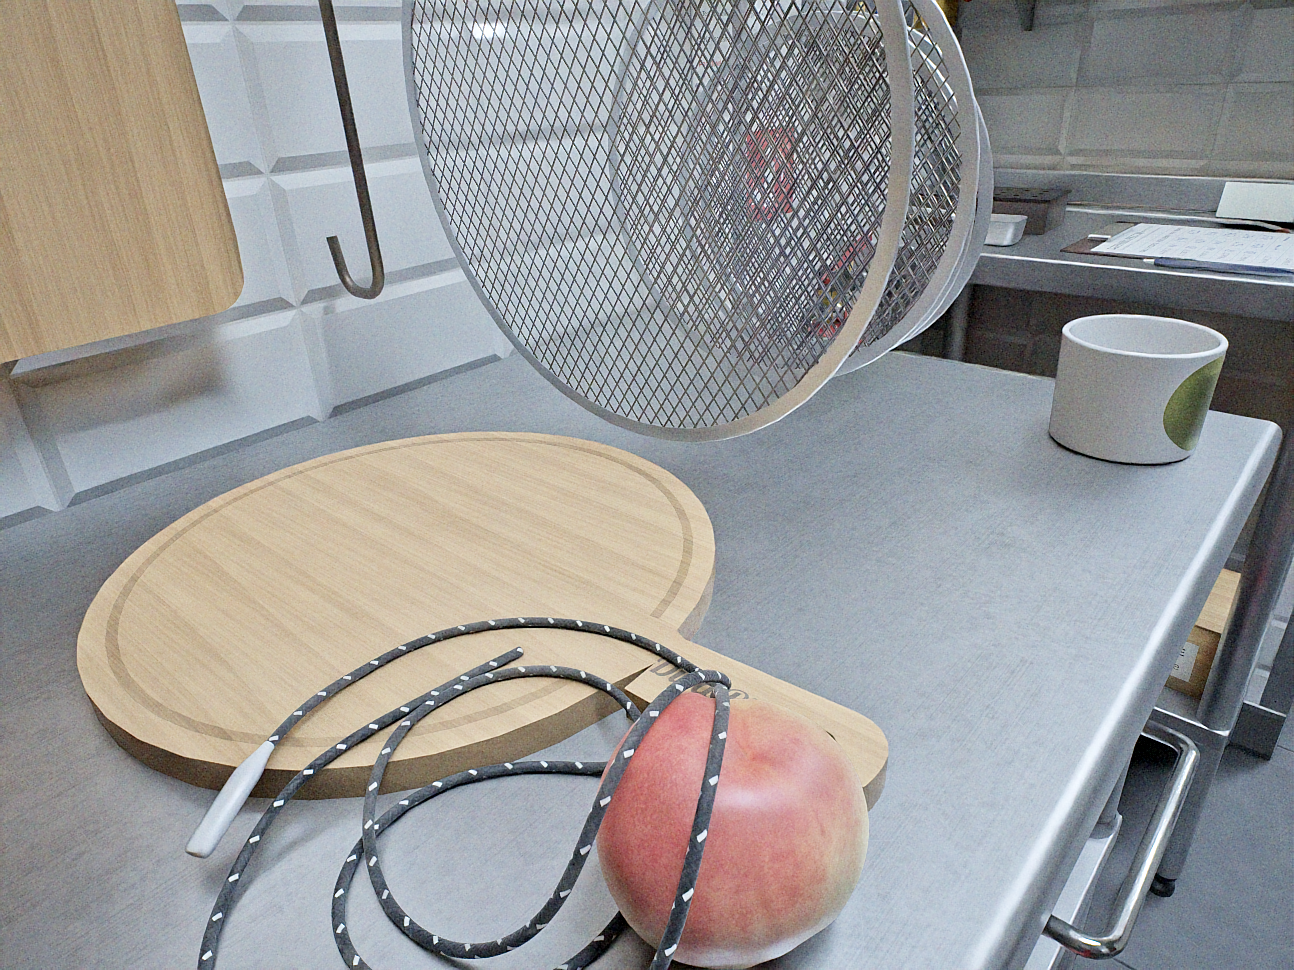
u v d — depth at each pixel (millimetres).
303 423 703
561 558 451
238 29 588
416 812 321
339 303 699
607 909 280
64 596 471
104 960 272
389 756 322
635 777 242
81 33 490
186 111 540
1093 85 1278
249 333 650
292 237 655
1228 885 1249
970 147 536
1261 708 1435
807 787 235
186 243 562
